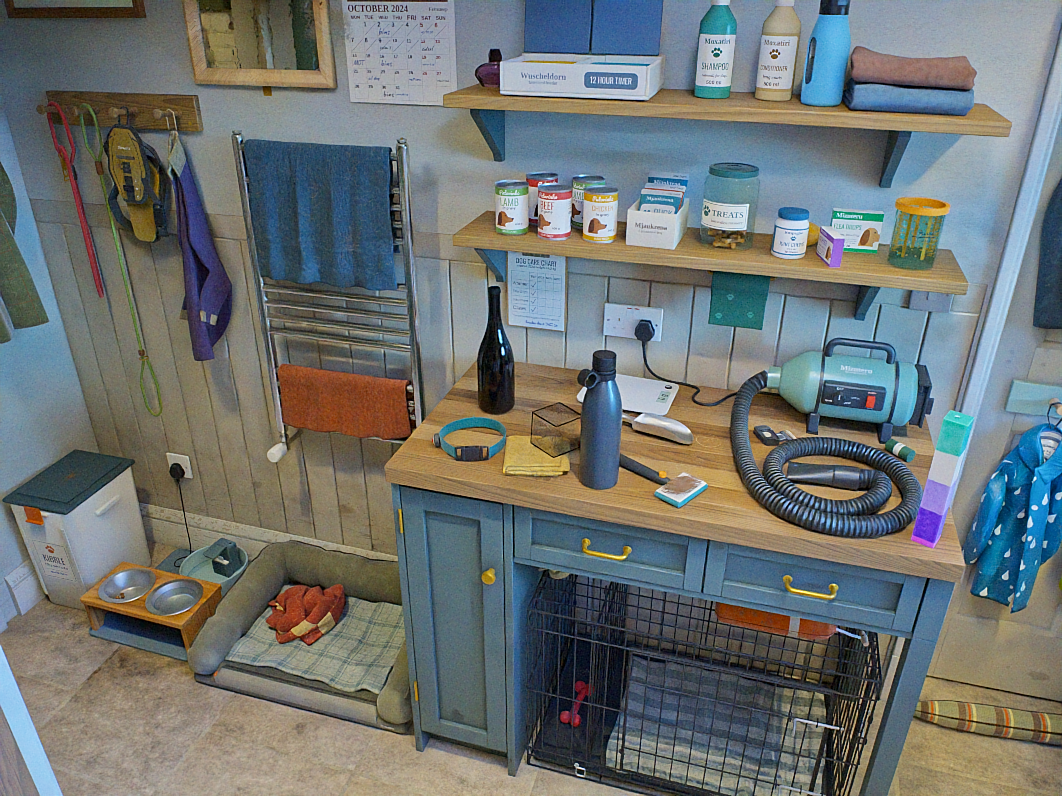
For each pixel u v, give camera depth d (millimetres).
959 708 2162
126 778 2046
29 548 2503
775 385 1850
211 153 2161
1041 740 2115
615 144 1842
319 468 2547
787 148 1739
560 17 1679
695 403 1953
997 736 2165
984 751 2122
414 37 1861
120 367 2609
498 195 1773
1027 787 2024
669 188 1777
